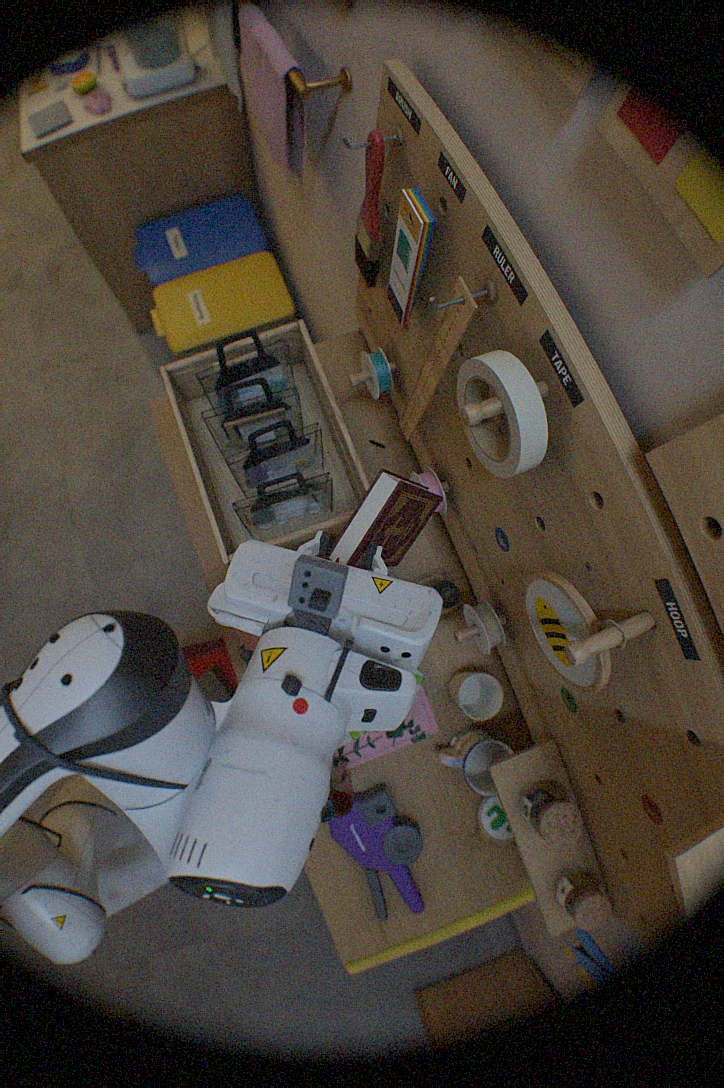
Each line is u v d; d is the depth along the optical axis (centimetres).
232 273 136.8
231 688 150.3
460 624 83.5
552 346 35.5
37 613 170.5
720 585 27.1
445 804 77.6
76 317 194.2
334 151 71.8
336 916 73.8
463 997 134.3
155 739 26.6
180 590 172.9
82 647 25.8
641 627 34.5
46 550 175.1
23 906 48.3
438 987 143.7
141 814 29.1
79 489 179.8
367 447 89.5
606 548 37.8
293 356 88.5
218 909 151.7
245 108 118.3
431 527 86.7
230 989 145.6
